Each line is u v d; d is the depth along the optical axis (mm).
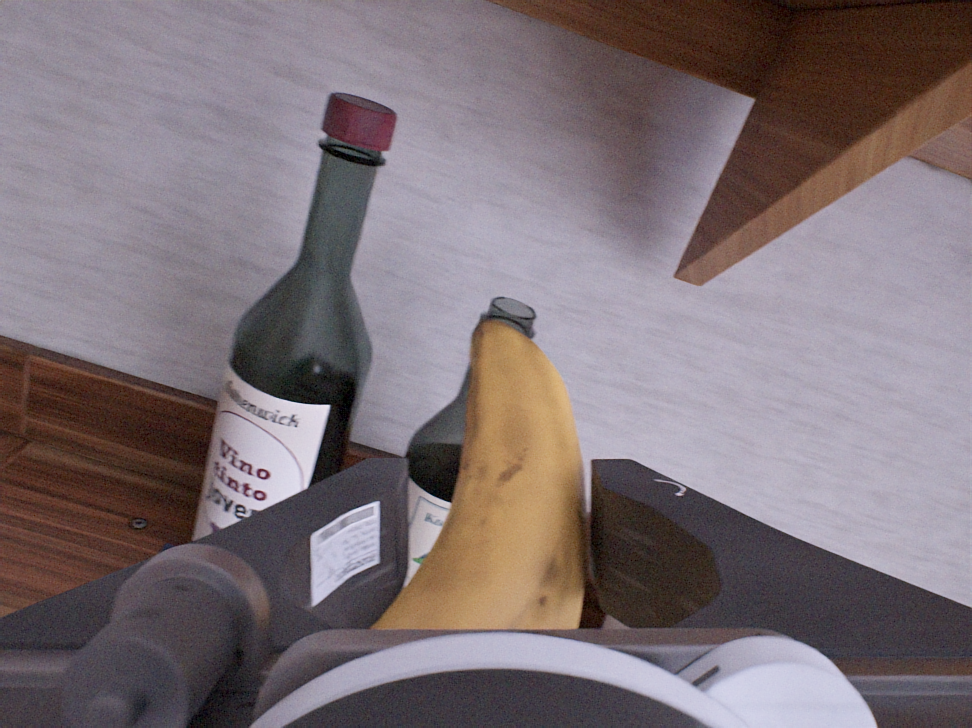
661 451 497
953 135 380
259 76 405
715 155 412
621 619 136
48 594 398
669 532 121
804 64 326
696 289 447
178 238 447
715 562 104
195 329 473
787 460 495
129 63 405
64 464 488
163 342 478
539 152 416
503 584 134
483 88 402
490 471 155
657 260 440
